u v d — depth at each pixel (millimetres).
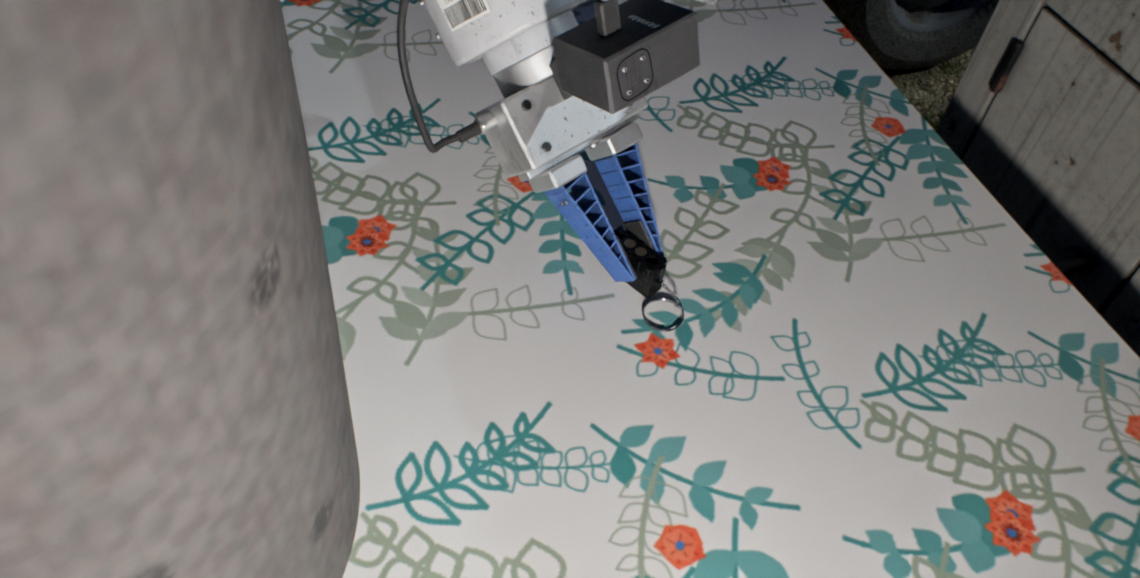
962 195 734
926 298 658
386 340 594
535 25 549
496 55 575
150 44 224
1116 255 795
